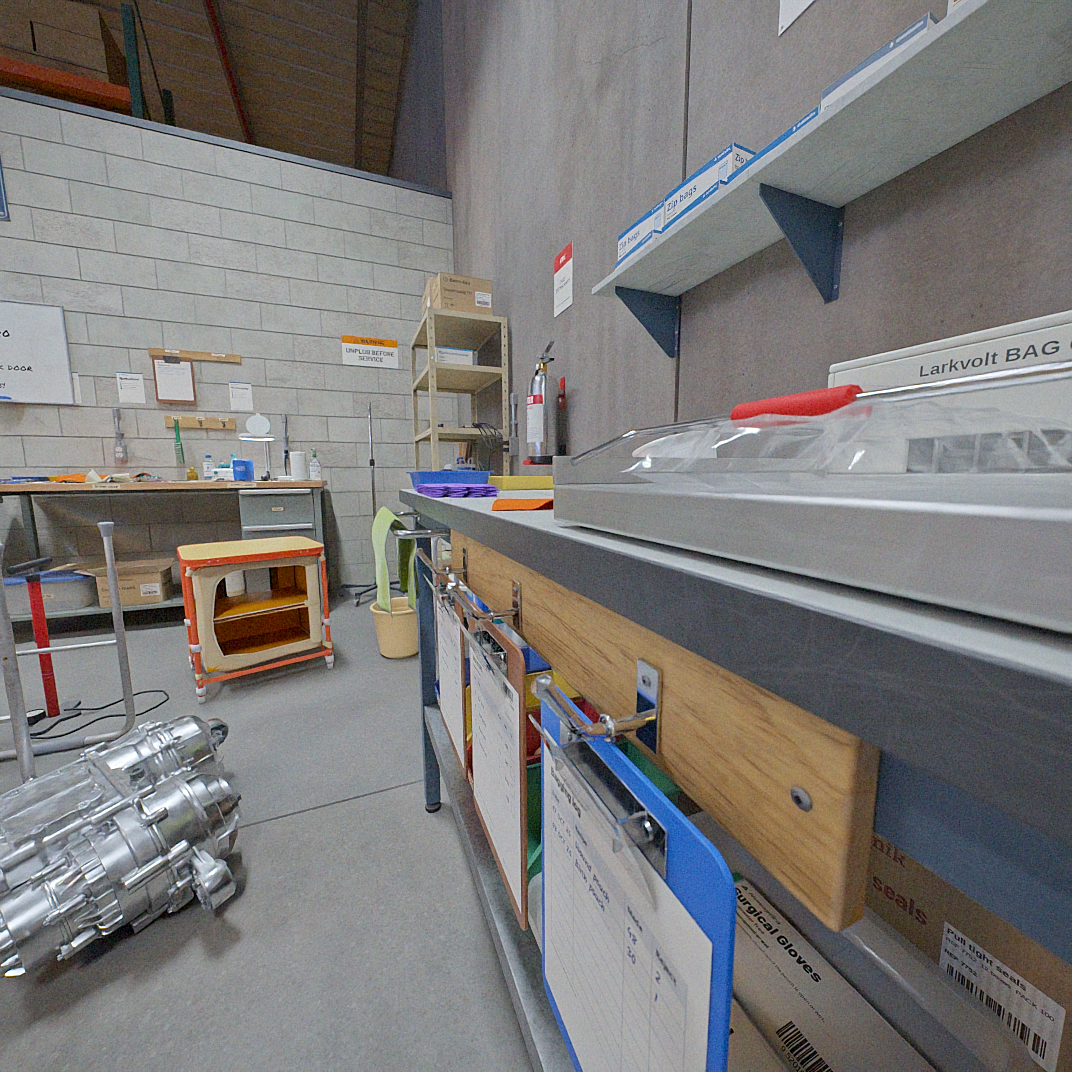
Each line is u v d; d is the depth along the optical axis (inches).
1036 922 4.50
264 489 112.63
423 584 46.32
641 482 13.66
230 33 213.29
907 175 30.70
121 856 34.87
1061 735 3.30
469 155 126.35
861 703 4.60
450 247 148.73
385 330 144.17
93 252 115.74
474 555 21.98
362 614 120.60
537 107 83.92
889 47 25.04
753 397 43.23
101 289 117.16
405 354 147.31
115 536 124.23
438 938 36.23
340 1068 28.32
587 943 10.08
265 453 133.99
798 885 6.26
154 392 123.78
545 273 84.70
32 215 110.85
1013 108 25.40
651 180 55.23
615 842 7.72
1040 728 3.40
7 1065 28.55
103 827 35.36
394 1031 30.19
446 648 24.26
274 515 114.14
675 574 7.16
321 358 138.22
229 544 86.46
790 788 6.30
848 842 5.67
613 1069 9.27
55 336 114.59
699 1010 6.67
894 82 23.67
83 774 40.43
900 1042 18.54
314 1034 30.05
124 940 36.20
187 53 221.79
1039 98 24.82
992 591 4.06
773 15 39.14
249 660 78.62
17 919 31.10
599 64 64.26
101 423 120.30
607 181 64.03
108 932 34.46
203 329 126.28
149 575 108.88
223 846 40.11
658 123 53.49
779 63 38.87
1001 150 26.34
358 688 78.77
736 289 44.37
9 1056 28.99
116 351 119.74
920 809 5.39
